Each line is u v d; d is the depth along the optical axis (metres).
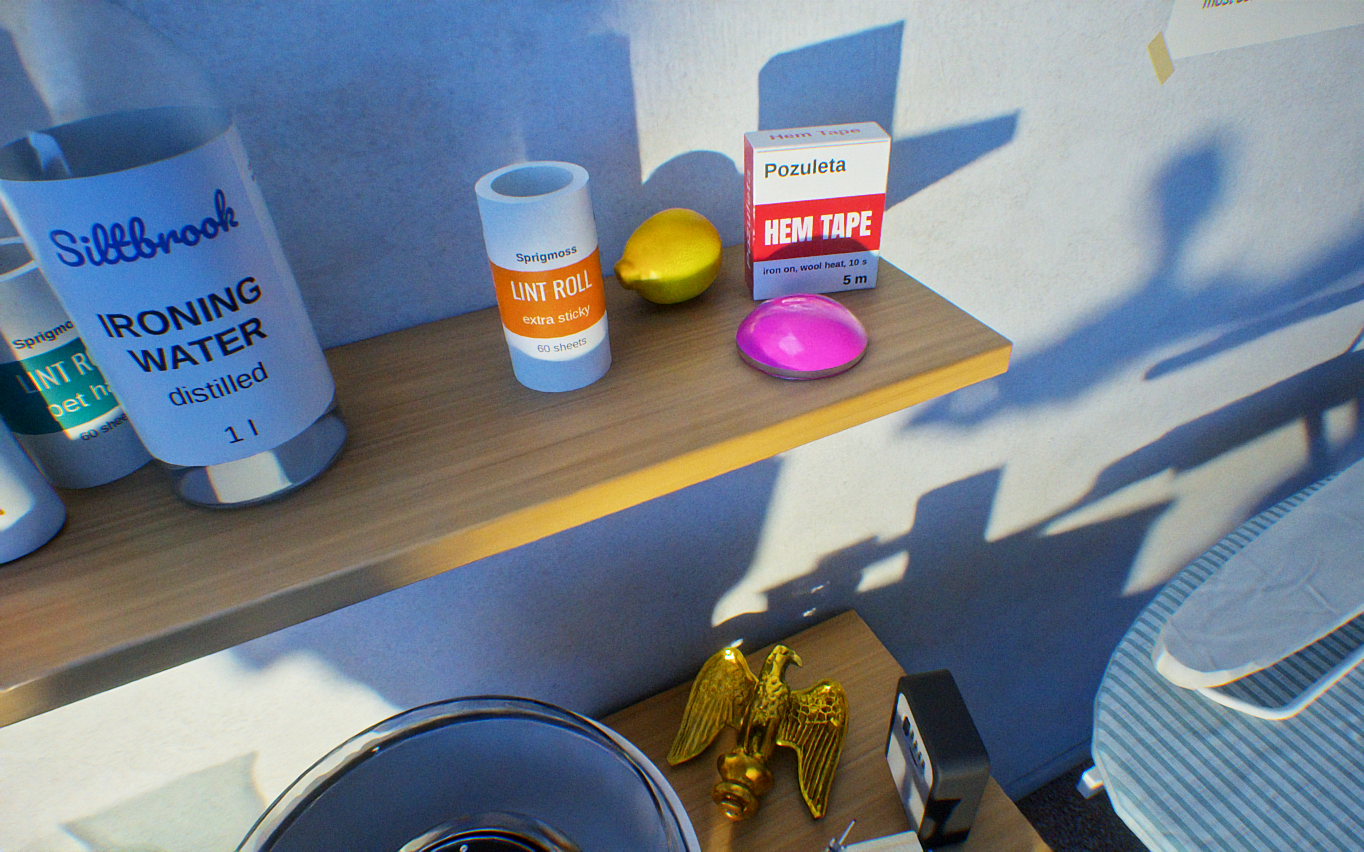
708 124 0.483
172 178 0.269
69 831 0.557
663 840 0.486
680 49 0.451
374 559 0.320
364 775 0.500
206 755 0.575
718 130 0.489
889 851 0.551
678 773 0.693
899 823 0.651
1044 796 1.483
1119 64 0.606
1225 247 0.805
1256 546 0.654
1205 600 0.613
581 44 0.426
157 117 0.319
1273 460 1.166
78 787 0.540
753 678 0.719
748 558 0.731
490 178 0.372
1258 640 0.582
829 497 0.736
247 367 0.313
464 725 0.514
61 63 0.336
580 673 0.714
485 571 0.598
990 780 0.676
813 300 0.421
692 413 0.389
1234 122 0.704
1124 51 0.601
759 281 0.466
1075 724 1.418
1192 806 0.593
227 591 0.309
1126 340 0.816
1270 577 0.628
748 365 0.420
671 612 0.724
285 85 0.376
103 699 0.512
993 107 0.574
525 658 0.671
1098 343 0.796
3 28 0.322
